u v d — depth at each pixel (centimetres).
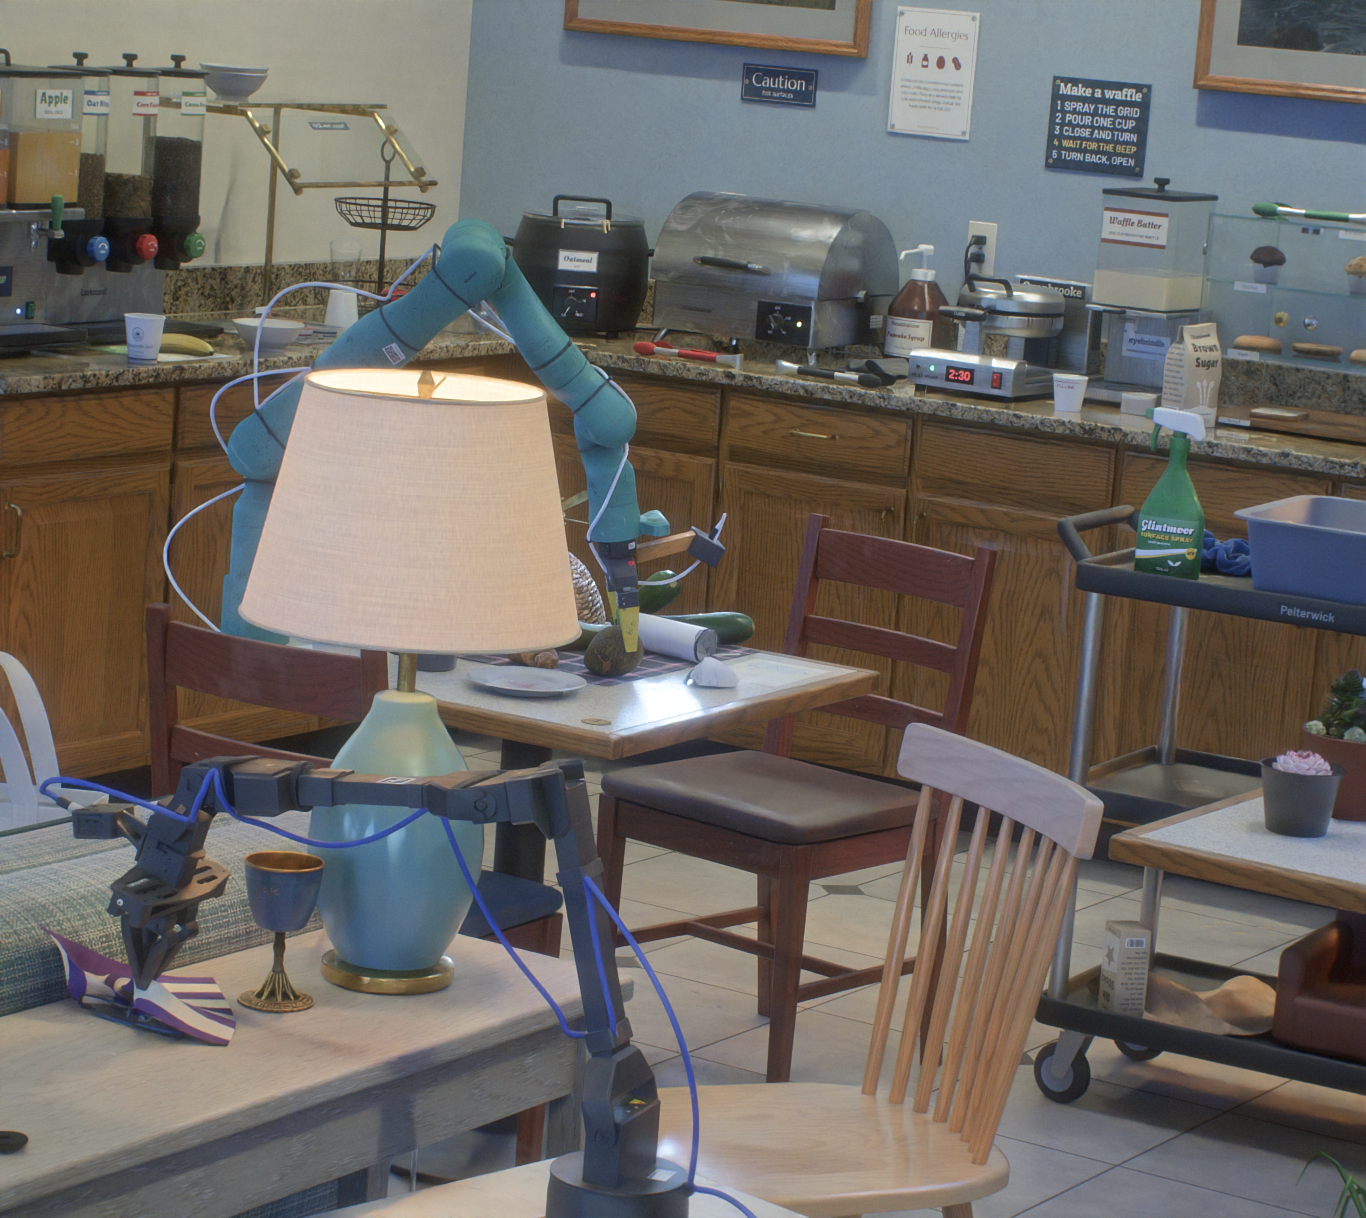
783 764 644.5
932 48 870.5
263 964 386.9
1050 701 800.6
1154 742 788.5
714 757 646.0
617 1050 341.6
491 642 365.4
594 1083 339.3
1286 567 604.4
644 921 729.5
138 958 359.6
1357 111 817.5
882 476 819.0
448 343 843.2
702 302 859.3
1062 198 857.2
